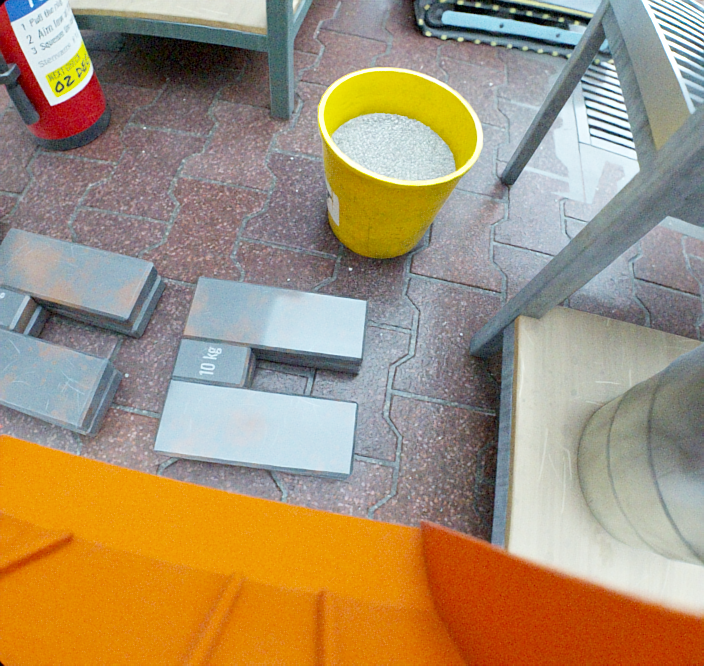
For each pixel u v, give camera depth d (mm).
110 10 599
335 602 221
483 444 584
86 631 139
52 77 563
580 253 373
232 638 163
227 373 517
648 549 359
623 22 413
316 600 219
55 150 685
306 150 747
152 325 590
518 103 875
